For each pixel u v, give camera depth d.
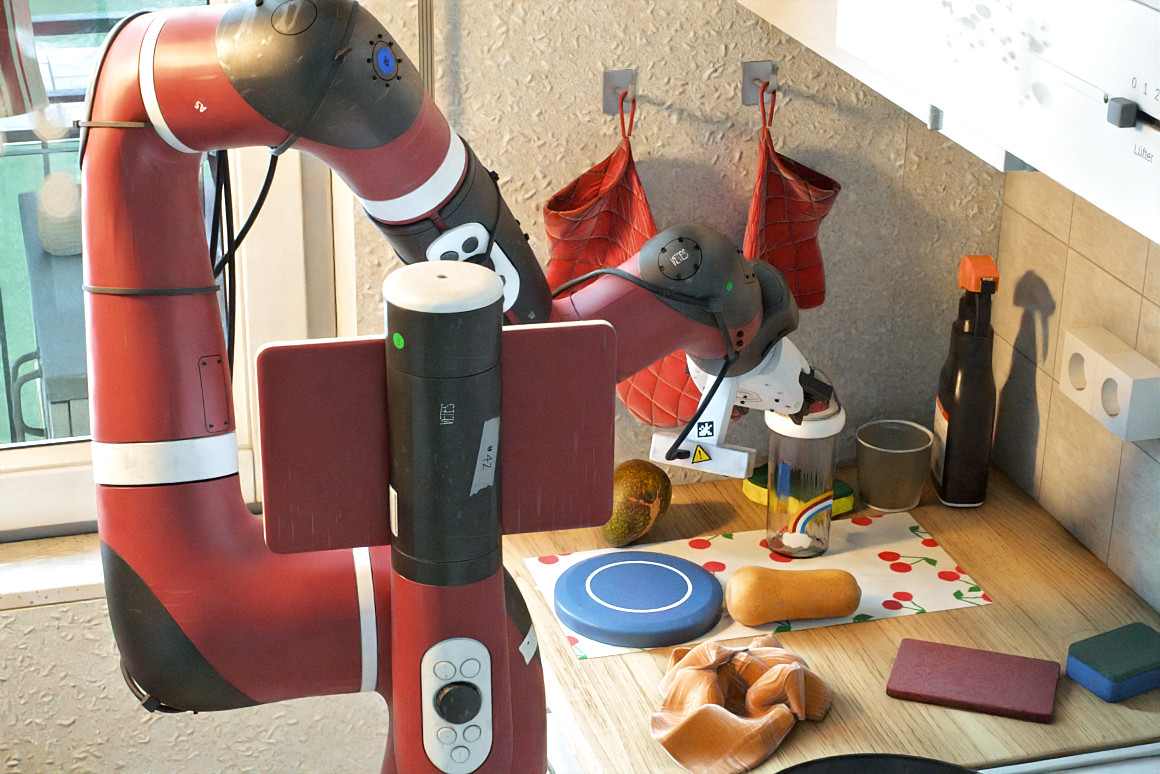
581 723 1.887
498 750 1.541
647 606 2.037
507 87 2.102
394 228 1.555
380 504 1.502
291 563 1.543
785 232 2.230
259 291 2.224
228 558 1.533
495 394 1.443
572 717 1.897
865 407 2.369
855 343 2.332
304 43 1.419
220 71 1.450
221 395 1.545
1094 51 1.171
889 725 1.889
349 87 1.433
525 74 2.102
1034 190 2.236
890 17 1.426
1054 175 1.229
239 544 1.542
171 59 1.468
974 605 2.091
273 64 1.426
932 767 1.745
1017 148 1.270
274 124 1.457
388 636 1.546
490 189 1.583
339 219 2.199
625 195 2.143
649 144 2.168
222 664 1.529
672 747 1.824
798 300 2.272
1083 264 2.152
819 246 2.251
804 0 1.952
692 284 1.714
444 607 1.484
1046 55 1.224
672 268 1.718
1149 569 2.087
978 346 2.226
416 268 1.439
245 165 2.164
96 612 2.211
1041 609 2.086
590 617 2.021
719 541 2.212
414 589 1.486
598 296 1.741
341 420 1.469
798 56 2.174
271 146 1.497
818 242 2.249
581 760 1.878
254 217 1.613
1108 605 2.095
